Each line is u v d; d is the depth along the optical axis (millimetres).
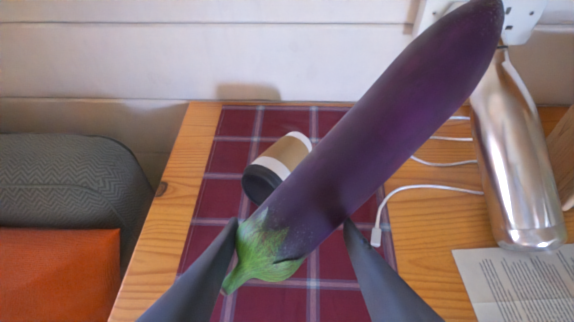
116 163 493
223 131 553
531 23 444
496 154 376
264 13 484
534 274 388
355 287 383
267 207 150
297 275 393
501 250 408
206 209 455
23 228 500
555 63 521
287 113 579
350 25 494
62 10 496
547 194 358
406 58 192
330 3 469
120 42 530
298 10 479
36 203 471
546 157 365
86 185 465
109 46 537
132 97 613
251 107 591
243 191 473
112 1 483
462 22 194
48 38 531
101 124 667
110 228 525
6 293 456
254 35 511
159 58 549
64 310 476
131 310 373
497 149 375
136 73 573
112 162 489
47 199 470
